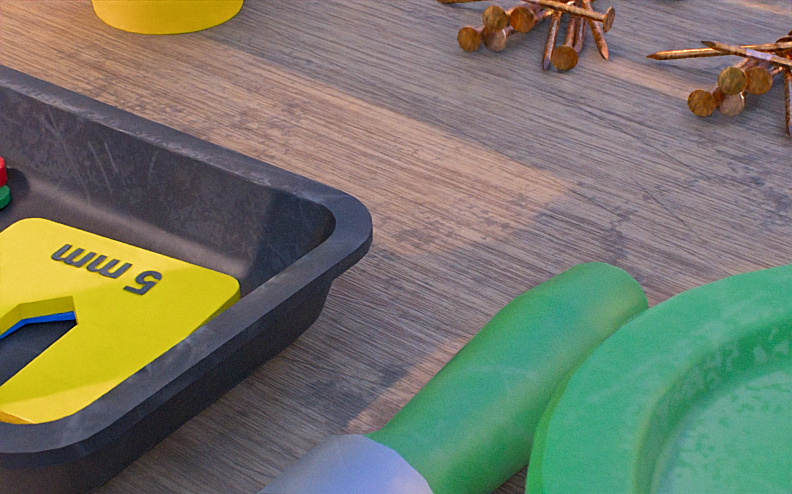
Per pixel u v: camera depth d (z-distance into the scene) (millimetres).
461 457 296
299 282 338
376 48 518
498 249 407
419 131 466
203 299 365
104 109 410
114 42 520
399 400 350
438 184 437
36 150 421
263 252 382
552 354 320
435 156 452
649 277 396
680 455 222
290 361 362
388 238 411
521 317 327
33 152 422
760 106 483
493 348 318
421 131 466
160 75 498
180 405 327
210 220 390
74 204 415
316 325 375
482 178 441
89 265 377
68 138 413
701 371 231
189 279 373
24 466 288
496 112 477
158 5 518
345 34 528
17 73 429
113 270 376
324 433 339
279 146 456
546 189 436
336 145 457
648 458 216
